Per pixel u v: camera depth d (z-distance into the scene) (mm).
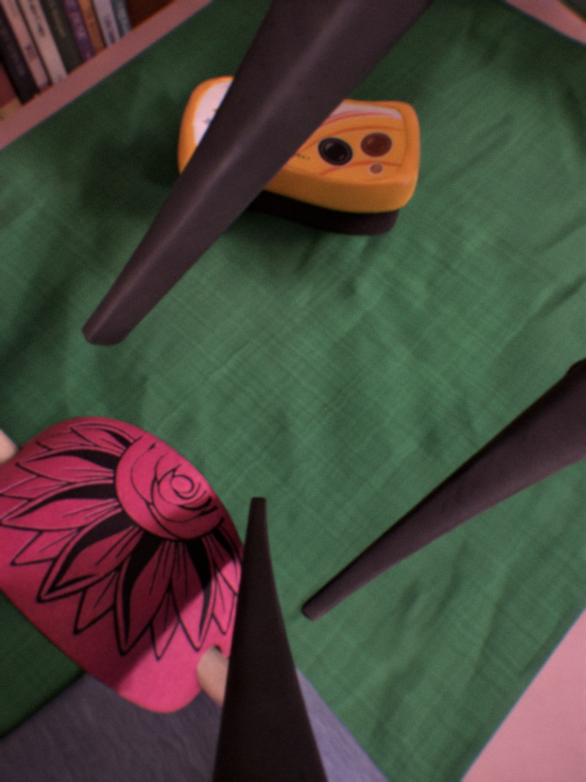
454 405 338
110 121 412
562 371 345
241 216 384
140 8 852
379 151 346
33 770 266
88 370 345
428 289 365
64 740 269
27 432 331
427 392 340
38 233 379
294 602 299
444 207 385
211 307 359
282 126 133
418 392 340
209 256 372
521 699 285
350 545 309
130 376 343
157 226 139
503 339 353
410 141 348
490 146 404
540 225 382
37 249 374
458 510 117
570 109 416
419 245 376
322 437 331
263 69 128
